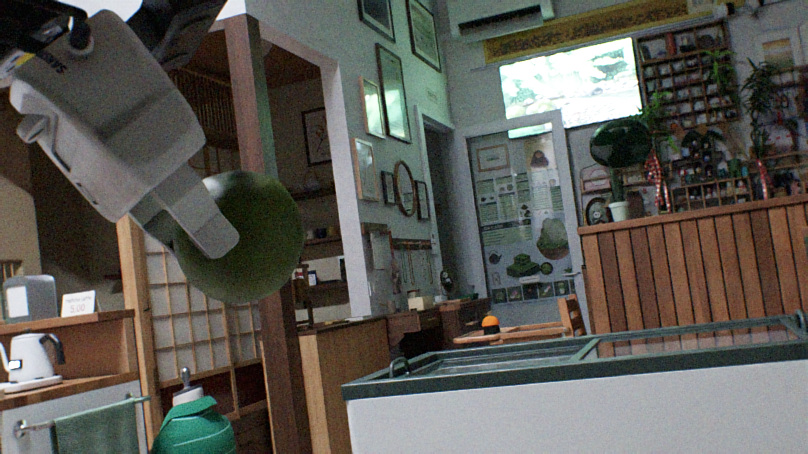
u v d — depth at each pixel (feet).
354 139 15.535
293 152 19.216
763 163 20.414
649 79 21.261
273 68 17.848
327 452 12.184
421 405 5.615
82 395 7.981
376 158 16.720
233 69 12.334
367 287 15.253
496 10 22.043
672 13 21.180
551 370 5.324
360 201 15.540
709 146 20.698
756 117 20.486
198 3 1.294
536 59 22.151
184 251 1.420
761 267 9.854
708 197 20.430
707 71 20.889
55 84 1.100
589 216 21.715
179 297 15.330
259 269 1.420
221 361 16.341
